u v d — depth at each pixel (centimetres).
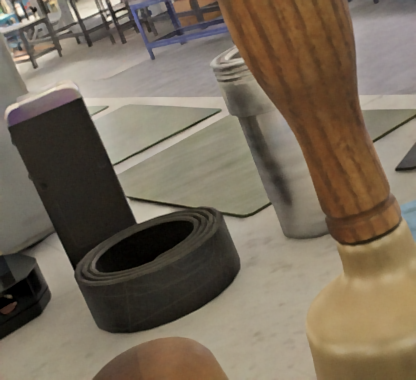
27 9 2095.2
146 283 37.4
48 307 45.2
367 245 20.3
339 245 20.9
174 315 37.9
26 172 53.4
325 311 21.3
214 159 58.3
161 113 78.3
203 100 77.7
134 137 73.4
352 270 20.7
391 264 20.3
